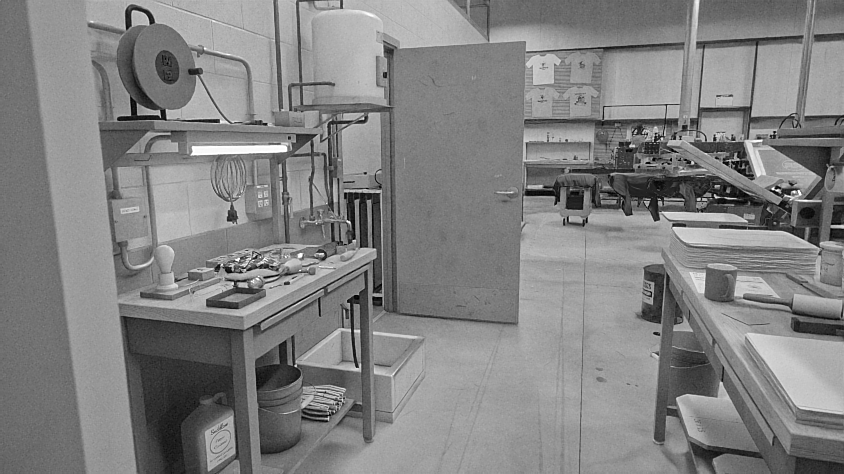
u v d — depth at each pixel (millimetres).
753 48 12030
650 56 12684
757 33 11959
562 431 2525
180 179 1929
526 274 5528
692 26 10063
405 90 3933
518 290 3942
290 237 2671
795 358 1052
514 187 3818
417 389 2967
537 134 13773
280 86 2428
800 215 2189
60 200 361
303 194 2774
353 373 2626
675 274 1949
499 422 2611
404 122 3977
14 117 352
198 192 2022
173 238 1909
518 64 3674
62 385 382
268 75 2425
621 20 12744
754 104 12204
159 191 1837
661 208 10865
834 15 11482
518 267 3913
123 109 1679
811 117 11748
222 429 1903
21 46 340
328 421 2244
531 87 13420
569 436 2482
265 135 1973
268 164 2457
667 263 2145
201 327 1517
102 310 397
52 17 350
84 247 380
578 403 2794
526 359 3365
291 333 1733
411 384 2872
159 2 1798
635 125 12541
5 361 395
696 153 2990
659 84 12726
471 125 3837
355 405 2439
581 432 2515
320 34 2502
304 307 1807
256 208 2295
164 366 1896
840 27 11485
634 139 10541
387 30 3798
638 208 10893
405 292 4205
